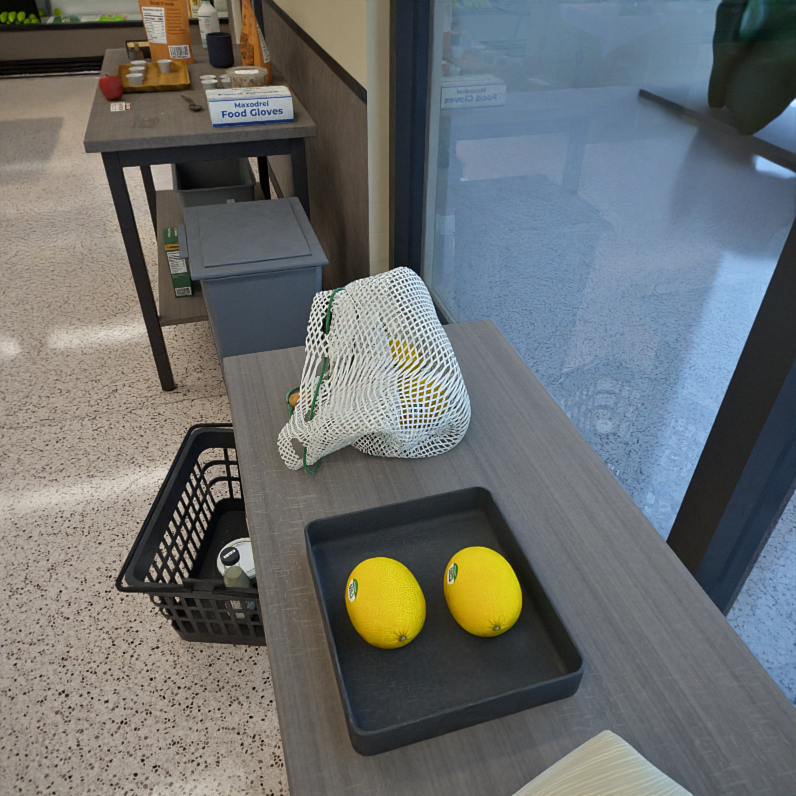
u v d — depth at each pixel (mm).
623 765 361
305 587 551
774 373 548
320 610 520
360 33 1410
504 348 840
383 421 594
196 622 1471
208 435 1616
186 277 2071
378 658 498
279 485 644
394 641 473
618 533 602
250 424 716
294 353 826
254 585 1551
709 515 656
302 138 1787
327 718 465
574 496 638
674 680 491
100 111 1825
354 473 659
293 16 2154
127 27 5502
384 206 1607
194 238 1578
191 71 2223
